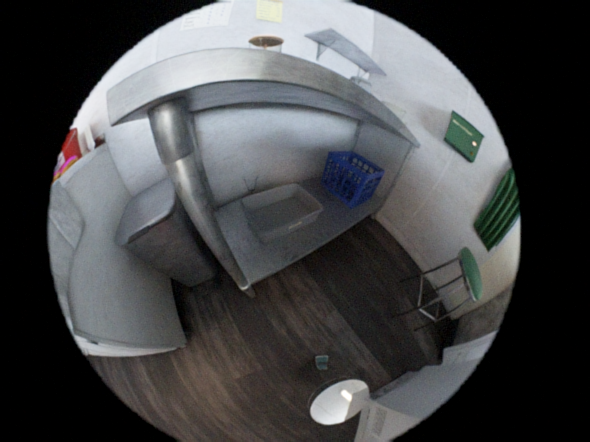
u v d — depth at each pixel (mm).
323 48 262
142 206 296
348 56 297
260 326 598
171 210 303
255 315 635
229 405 235
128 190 364
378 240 1025
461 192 344
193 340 474
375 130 796
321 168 1129
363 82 261
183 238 401
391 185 846
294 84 85
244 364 444
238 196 882
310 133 793
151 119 56
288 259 590
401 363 352
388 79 370
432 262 709
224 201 843
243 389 335
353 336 559
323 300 711
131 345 104
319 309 676
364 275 817
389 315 615
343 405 138
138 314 219
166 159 97
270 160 813
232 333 552
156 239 320
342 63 372
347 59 339
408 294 695
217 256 275
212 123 457
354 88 106
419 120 414
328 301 707
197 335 501
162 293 447
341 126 854
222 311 623
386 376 321
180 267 484
